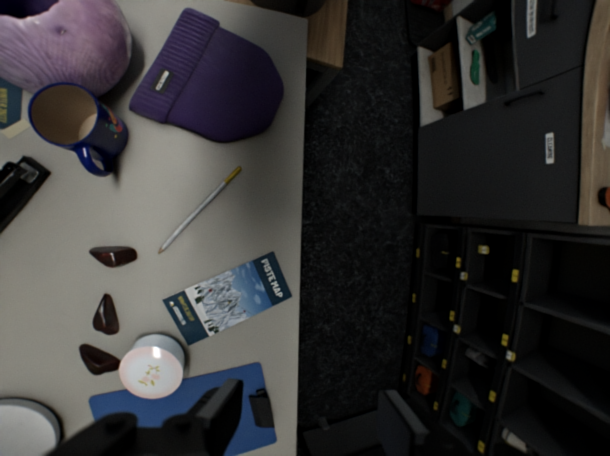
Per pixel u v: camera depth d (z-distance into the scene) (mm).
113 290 337
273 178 415
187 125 348
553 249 888
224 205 390
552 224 980
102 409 329
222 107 362
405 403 83
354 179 1303
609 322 622
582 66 591
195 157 370
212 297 388
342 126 1261
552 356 856
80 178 312
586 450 738
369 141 1322
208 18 337
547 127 685
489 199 914
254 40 387
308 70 1179
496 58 1104
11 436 283
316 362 1291
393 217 1406
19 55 195
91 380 326
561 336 896
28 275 291
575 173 616
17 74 208
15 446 286
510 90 1121
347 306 1334
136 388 301
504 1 881
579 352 835
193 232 376
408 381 1468
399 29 1364
